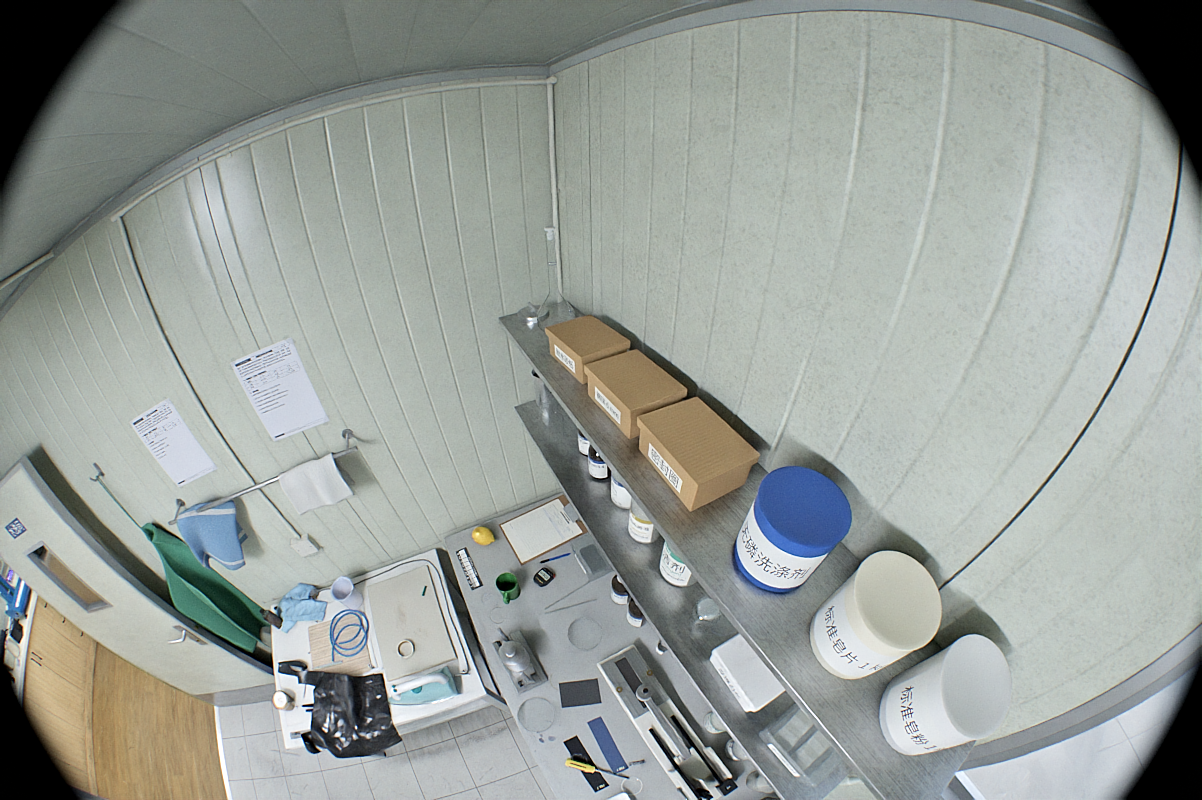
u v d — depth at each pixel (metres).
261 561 1.096
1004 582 0.254
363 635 1.183
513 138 0.801
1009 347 0.221
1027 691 0.196
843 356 0.414
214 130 0.363
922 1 0.114
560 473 1.047
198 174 0.425
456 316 1.036
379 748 0.897
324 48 0.277
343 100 0.535
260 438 0.885
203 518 0.782
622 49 0.492
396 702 0.985
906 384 0.345
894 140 0.242
